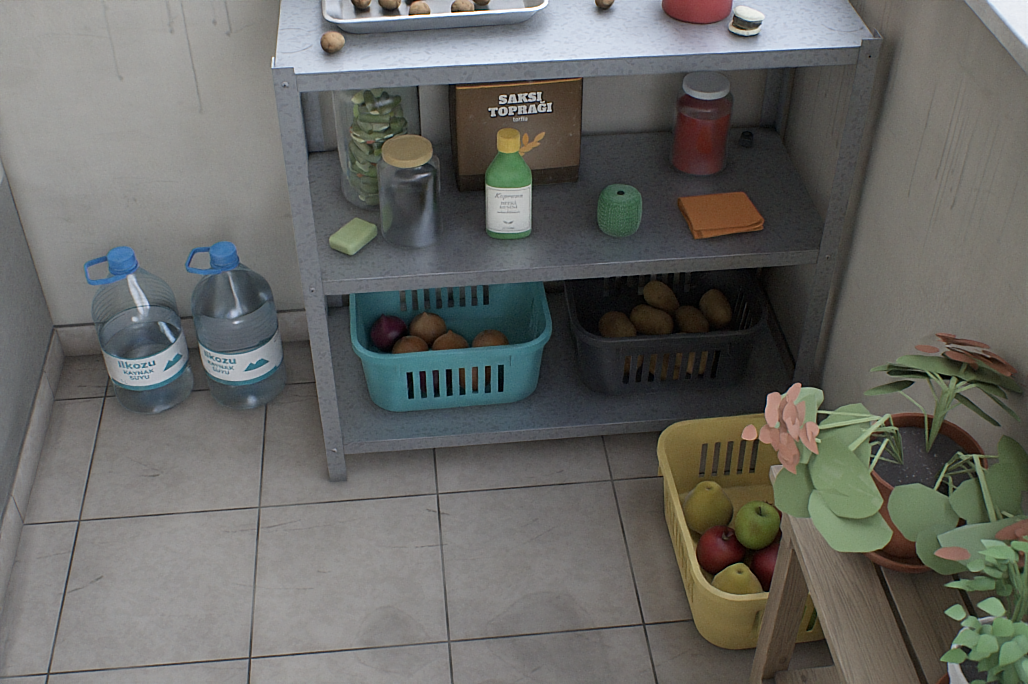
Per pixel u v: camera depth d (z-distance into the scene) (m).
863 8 1.955
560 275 2.045
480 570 2.154
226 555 2.178
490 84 2.055
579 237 2.091
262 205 2.390
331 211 2.149
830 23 1.871
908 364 1.536
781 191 2.196
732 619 1.957
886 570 1.504
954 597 1.472
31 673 1.990
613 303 2.526
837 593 1.477
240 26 2.141
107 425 2.424
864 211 2.015
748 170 2.248
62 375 2.534
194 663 2.007
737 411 2.312
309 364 2.560
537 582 2.134
